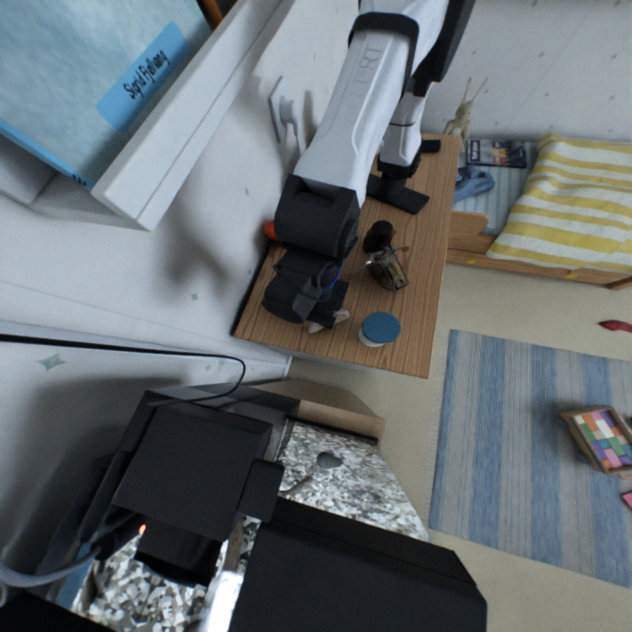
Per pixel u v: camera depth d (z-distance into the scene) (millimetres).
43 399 204
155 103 168
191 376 410
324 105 728
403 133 350
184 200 296
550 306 1234
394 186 532
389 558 152
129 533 197
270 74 407
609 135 1120
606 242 922
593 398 1073
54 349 202
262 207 504
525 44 902
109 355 252
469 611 134
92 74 135
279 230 220
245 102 362
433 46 213
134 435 154
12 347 176
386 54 168
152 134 142
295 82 504
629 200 928
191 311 365
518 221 968
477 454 1031
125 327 262
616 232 911
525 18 842
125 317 259
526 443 1032
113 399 271
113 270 233
